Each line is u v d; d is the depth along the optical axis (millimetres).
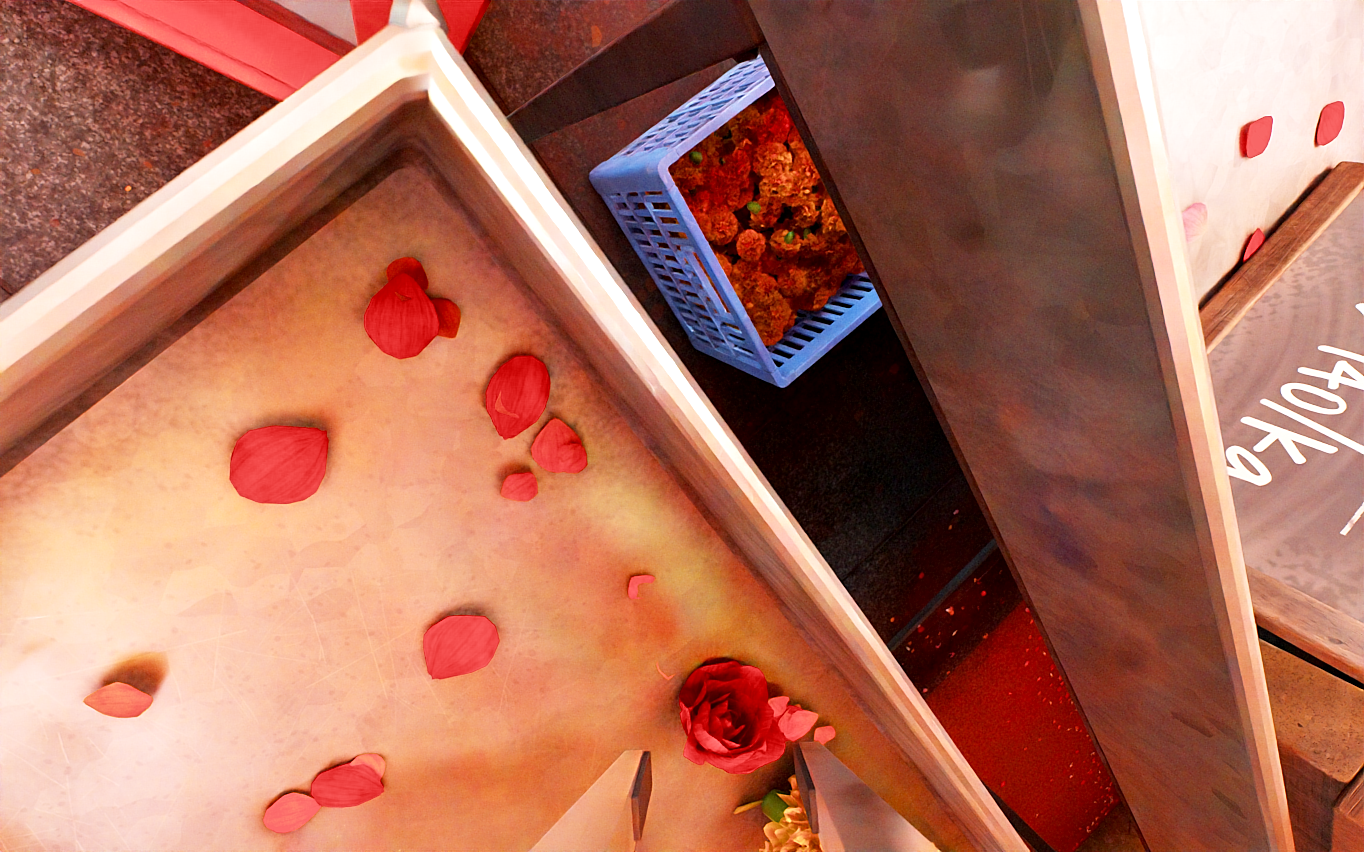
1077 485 180
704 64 187
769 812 265
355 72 77
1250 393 229
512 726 210
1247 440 220
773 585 214
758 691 240
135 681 160
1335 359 222
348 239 150
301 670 176
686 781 250
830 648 202
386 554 176
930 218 151
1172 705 231
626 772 176
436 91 81
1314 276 242
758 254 885
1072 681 299
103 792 165
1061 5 95
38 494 141
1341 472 202
